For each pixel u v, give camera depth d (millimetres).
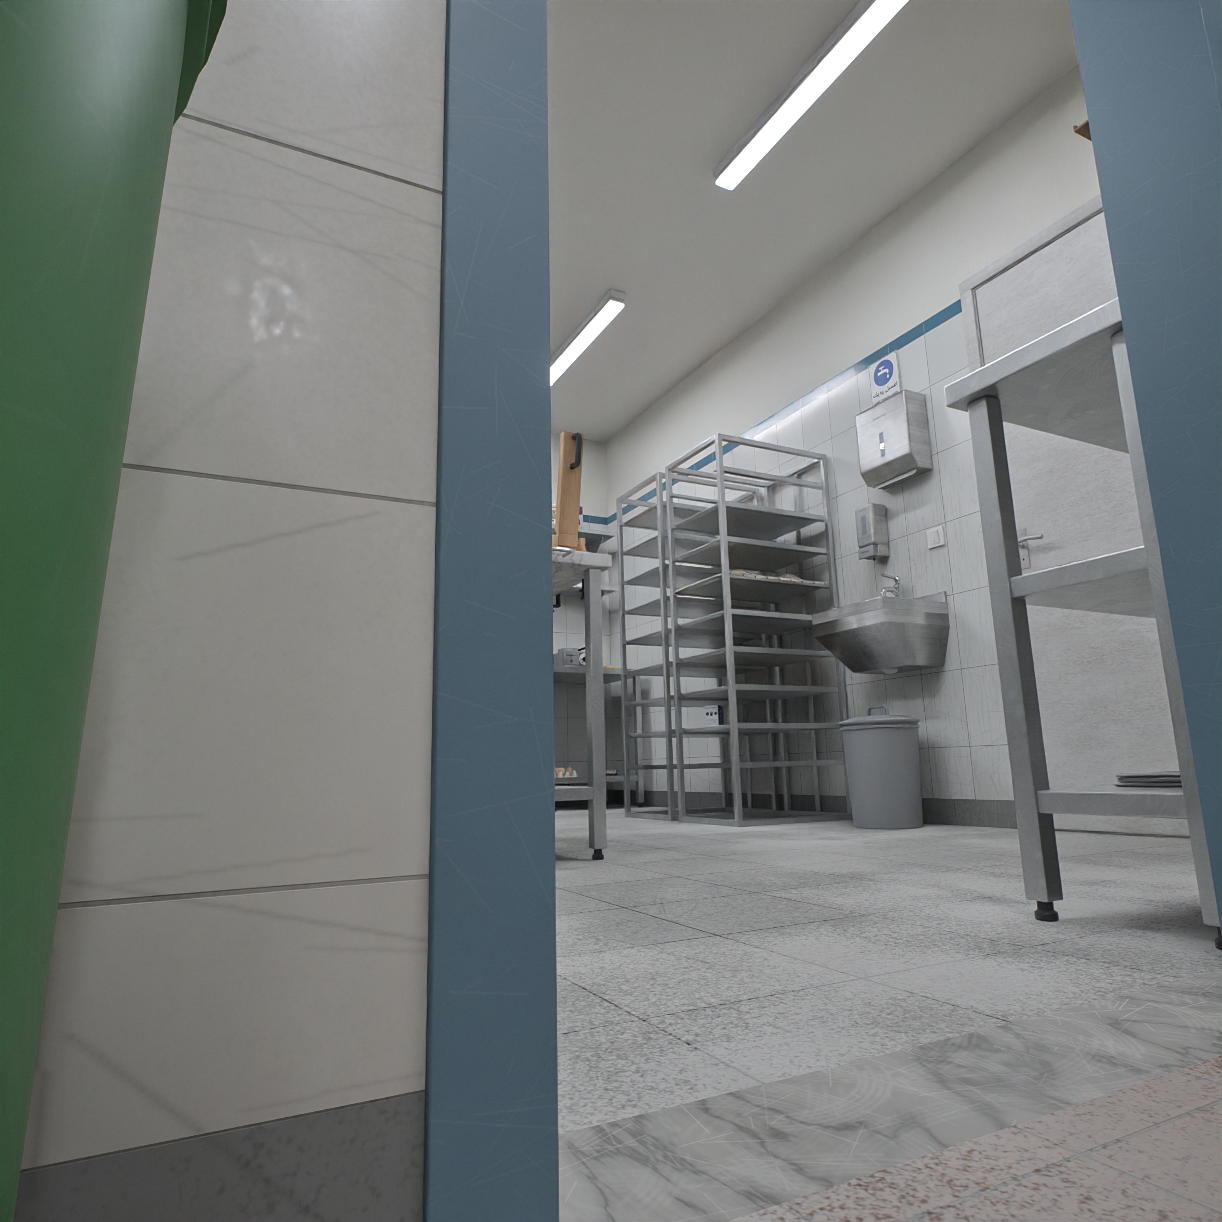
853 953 1083
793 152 3294
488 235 496
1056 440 2880
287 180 450
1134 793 1154
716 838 2829
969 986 911
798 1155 528
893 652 3163
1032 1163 510
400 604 435
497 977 415
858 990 907
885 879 1751
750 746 4333
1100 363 1314
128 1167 337
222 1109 356
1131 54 1145
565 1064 702
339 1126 376
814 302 4113
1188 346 1052
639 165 3346
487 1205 393
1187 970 954
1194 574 1027
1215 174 1036
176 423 400
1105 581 1239
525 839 436
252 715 391
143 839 362
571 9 2648
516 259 502
